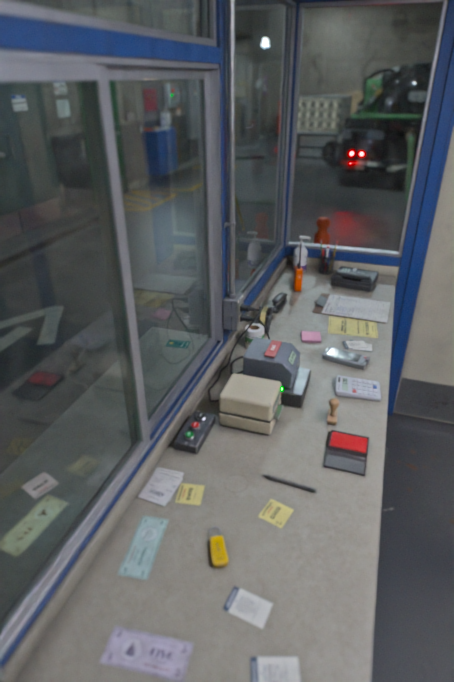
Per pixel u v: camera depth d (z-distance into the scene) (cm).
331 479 121.9
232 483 120.8
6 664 79.5
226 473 123.9
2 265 519.4
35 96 604.6
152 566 100.4
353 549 103.8
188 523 110.0
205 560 101.6
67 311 416.3
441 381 267.9
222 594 94.9
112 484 109.3
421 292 247.7
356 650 85.6
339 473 123.7
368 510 113.2
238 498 116.5
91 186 748.3
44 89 619.0
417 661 166.2
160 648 85.9
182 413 139.9
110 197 91.5
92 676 82.0
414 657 167.4
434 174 217.6
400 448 261.5
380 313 206.2
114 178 90.7
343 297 221.5
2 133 563.4
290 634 88.0
